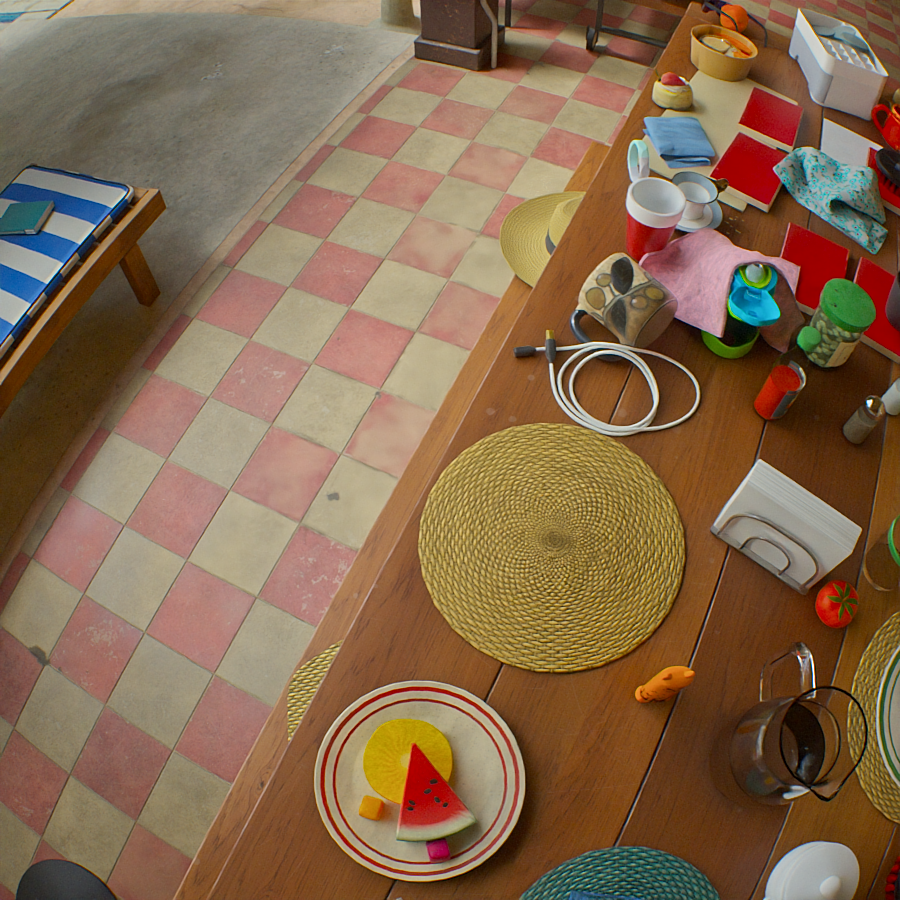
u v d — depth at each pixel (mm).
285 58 2624
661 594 853
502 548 882
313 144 2340
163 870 1350
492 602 851
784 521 784
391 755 758
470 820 713
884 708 759
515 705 802
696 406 968
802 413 968
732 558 875
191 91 2550
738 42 1331
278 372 1915
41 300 1646
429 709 791
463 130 2360
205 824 1406
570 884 705
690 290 1007
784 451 941
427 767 725
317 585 1655
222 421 1850
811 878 613
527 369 1000
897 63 2863
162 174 2307
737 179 1158
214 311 2014
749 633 832
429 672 820
